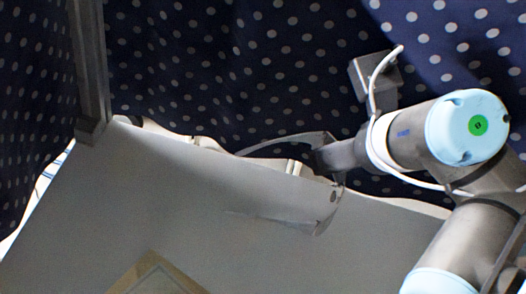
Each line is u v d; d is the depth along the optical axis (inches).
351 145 26.92
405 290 20.23
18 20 32.76
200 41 37.55
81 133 42.72
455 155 20.60
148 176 42.33
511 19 29.86
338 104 37.54
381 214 40.96
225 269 38.41
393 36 32.40
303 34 34.51
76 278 37.84
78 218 40.30
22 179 39.13
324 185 42.20
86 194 41.38
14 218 38.85
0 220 37.65
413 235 40.09
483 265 19.74
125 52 40.63
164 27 37.59
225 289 37.64
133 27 39.01
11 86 34.73
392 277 38.35
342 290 37.77
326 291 37.71
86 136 42.78
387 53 25.88
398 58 33.19
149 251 38.93
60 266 38.29
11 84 34.65
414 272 20.42
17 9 32.30
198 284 37.70
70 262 38.46
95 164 42.81
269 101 38.86
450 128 20.40
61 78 38.92
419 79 33.59
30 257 38.60
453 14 30.26
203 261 38.70
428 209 85.57
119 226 40.02
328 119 38.87
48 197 41.17
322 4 32.83
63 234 39.59
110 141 44.00
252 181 42.28
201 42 37.61
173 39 37.93
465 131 20.47
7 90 34.46
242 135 41.69
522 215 20.67
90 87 41.56
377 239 39.87
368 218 40.76
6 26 32.18
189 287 37.56
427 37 31.65
